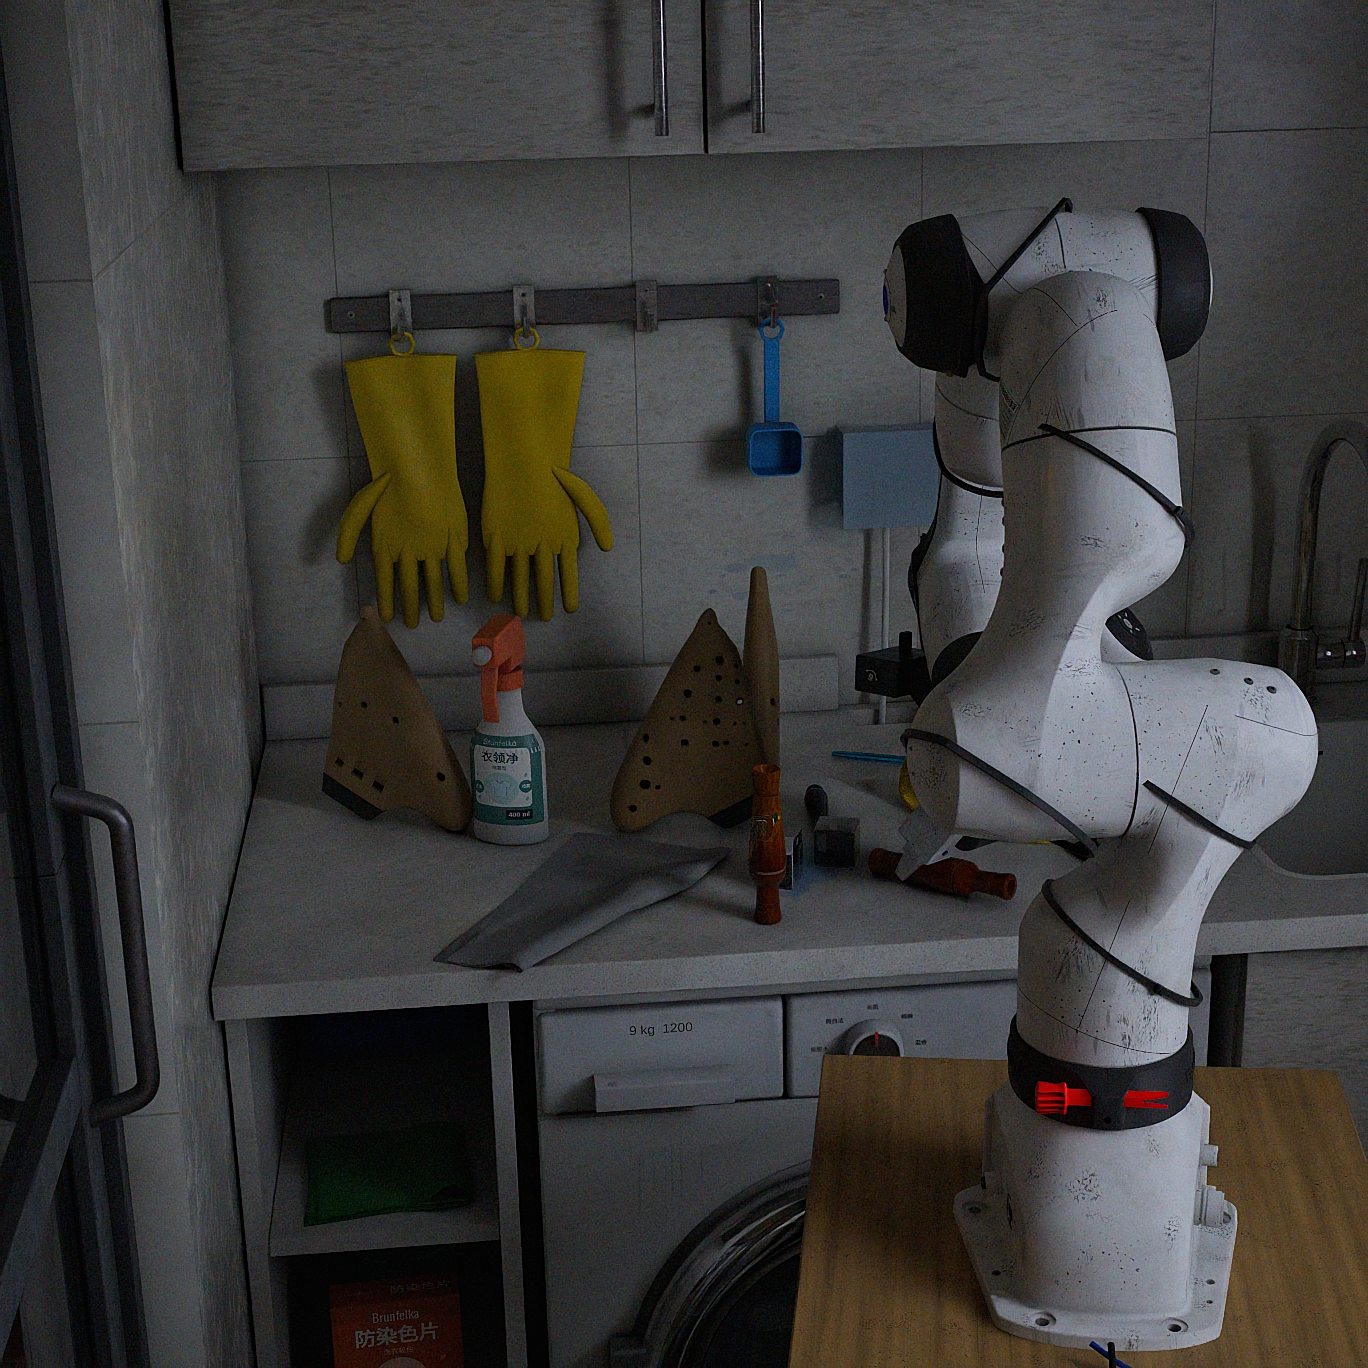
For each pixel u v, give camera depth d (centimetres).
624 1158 199.3
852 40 194.7
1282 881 199.0
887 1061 173.7
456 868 206.1
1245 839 140.1
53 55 140.5
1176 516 138.9
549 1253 201.5
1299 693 139.7
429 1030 229.7
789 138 196.8
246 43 189.8
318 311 228.9
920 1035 198.1
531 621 241.3
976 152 230.7
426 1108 221.0
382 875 204.9
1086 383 138.3
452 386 228.8
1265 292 238.3
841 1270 146.5
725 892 199.5
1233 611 249.1
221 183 224.1
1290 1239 148.8
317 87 191.5
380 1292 210.4
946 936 189.6
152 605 163.9
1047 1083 141.9
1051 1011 143.1
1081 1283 139.0
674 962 186.9
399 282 228.8
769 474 232.9
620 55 193.2
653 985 187.3
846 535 241.9
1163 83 198.6
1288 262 237.6
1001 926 191.3
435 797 213.2
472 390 233.0
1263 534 246.7
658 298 231.0
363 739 214.5
